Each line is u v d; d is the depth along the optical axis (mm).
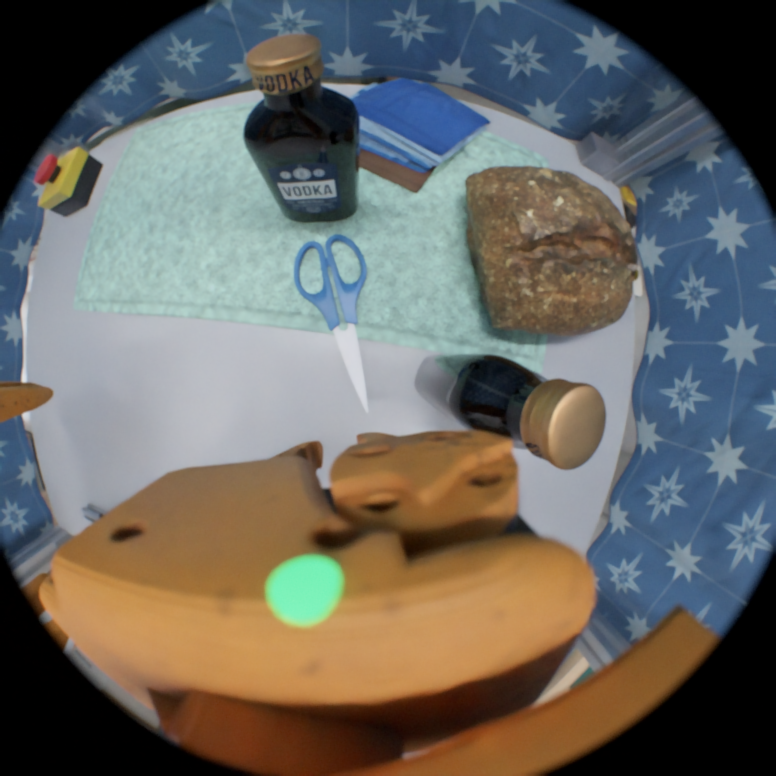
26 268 125
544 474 232
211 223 172
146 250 165
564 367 222
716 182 82
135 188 152
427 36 109
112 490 187
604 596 213
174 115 145
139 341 178
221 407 194
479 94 178
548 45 82
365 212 185
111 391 178
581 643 170
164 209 162
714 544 93
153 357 182
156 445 190
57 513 174
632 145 143
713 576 80
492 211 143
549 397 77
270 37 97
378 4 72
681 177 127
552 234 125
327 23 90
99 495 185
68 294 156
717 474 122
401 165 179
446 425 215
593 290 133
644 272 221
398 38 114
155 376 184
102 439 181
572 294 137
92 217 148
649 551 176
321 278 188
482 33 95
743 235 73
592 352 224
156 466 192
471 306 202
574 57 82
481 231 156
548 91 138
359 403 206
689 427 158
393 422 210
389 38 114
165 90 119
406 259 193
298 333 195
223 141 160
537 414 80
